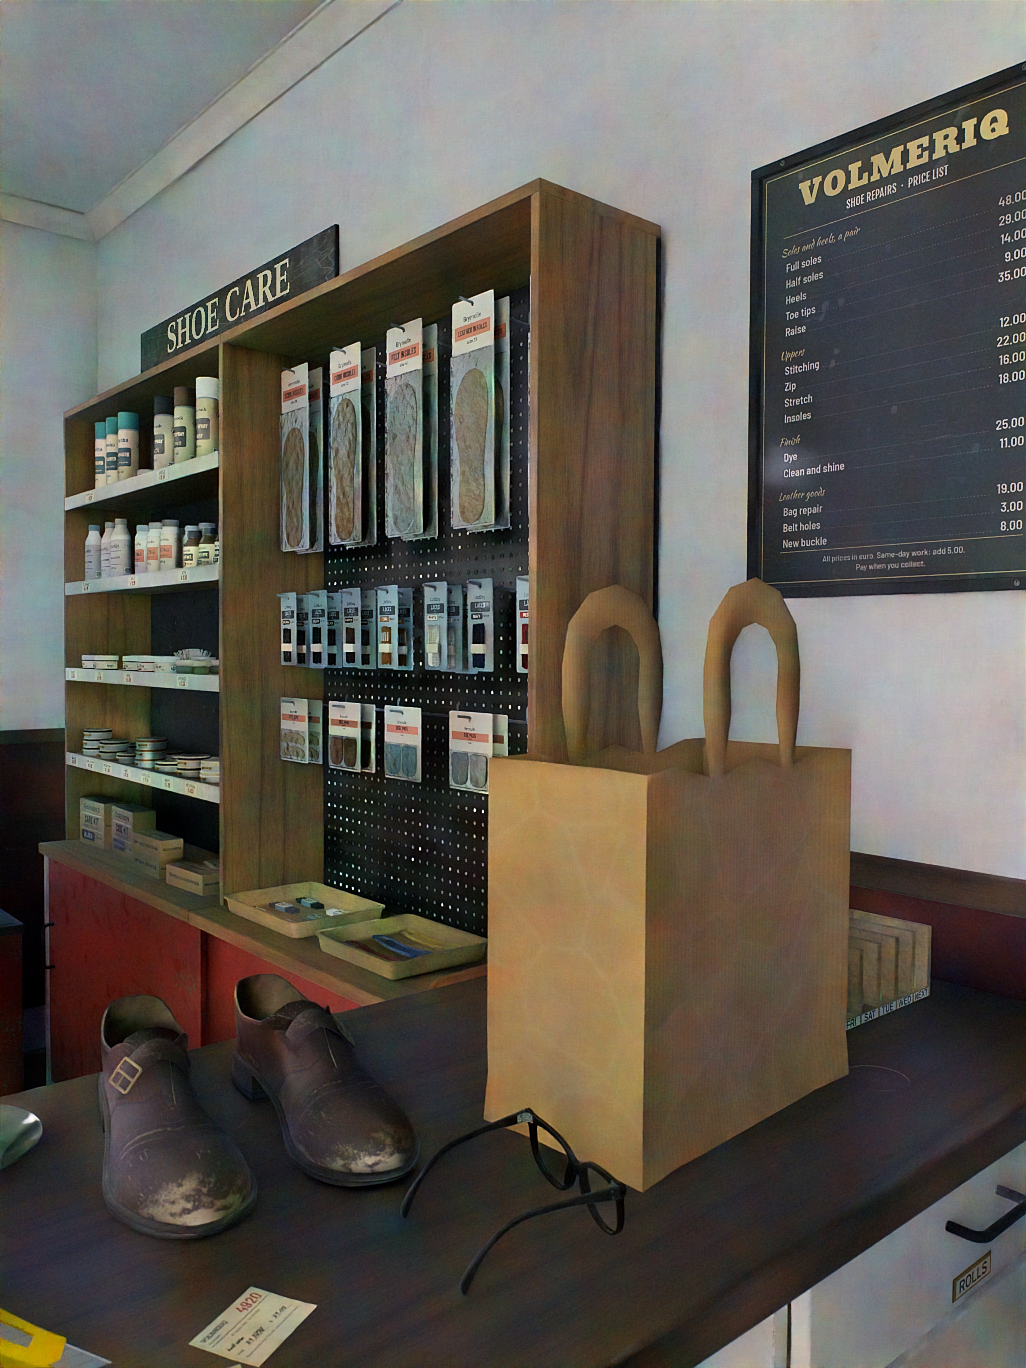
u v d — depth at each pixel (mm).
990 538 1283
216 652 2837
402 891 2197
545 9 1873
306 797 2400
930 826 1354
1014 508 1261
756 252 1524
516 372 1904
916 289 1349
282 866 2365
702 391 1622
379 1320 654
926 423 1342
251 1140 893
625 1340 636
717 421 1601
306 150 2502
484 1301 674
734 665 1584
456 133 2070
